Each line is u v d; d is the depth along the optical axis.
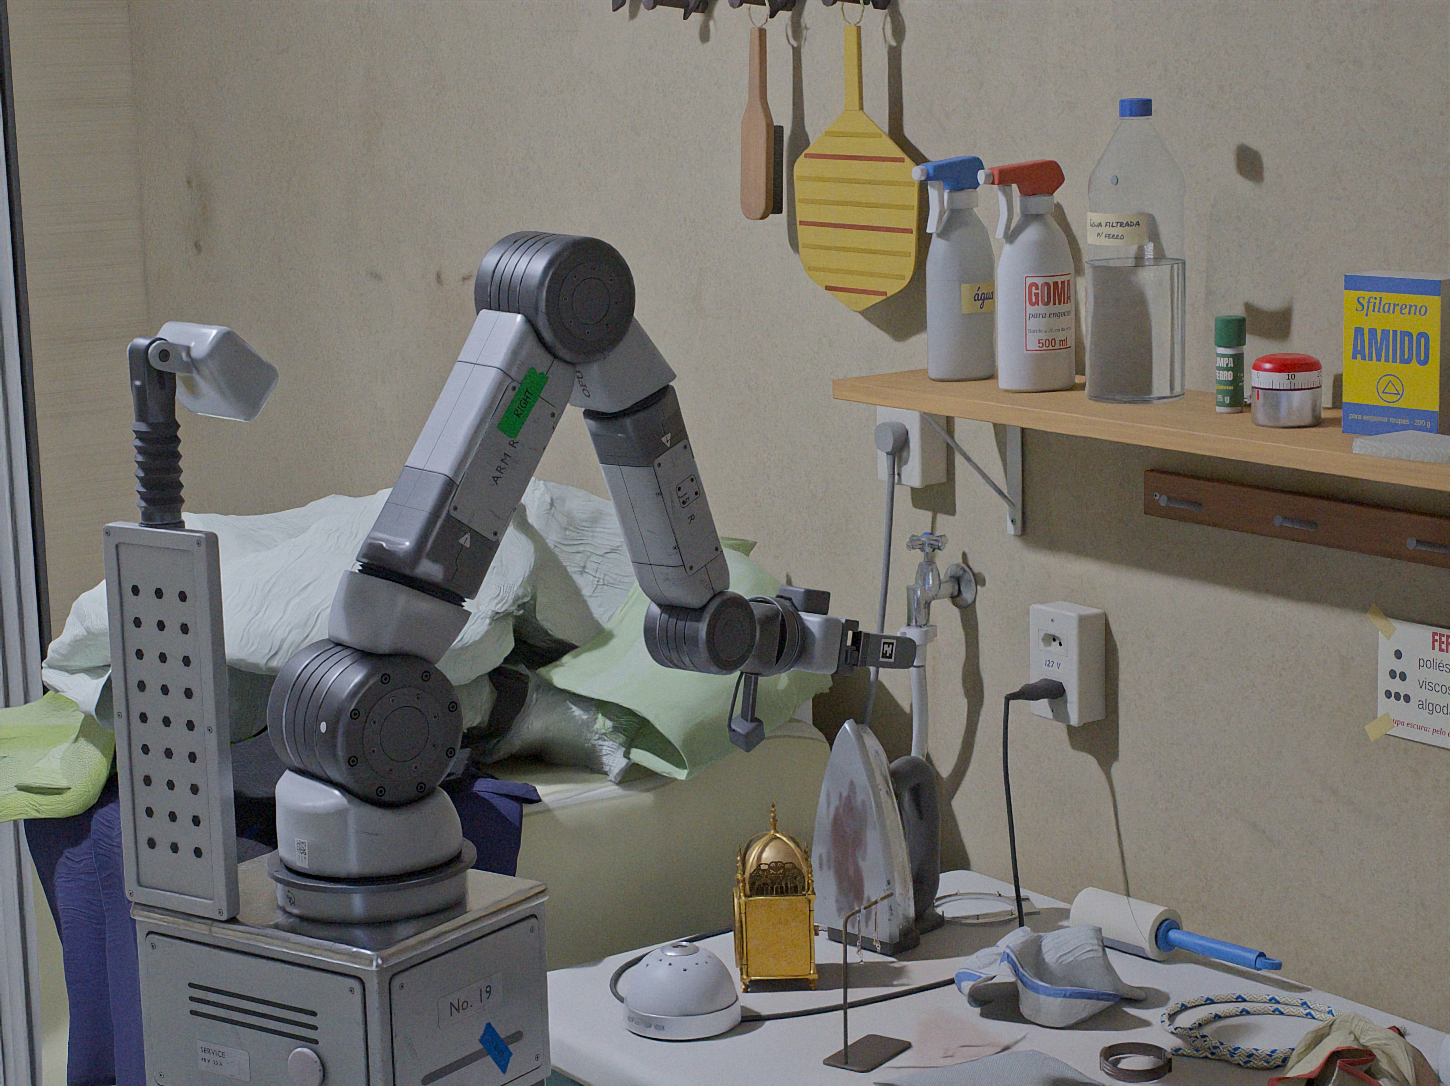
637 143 3.631
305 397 4.437
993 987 2.858
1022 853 3.205
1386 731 2.746
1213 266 2.854
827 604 2.575
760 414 3.495
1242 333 2.711
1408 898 2.756
